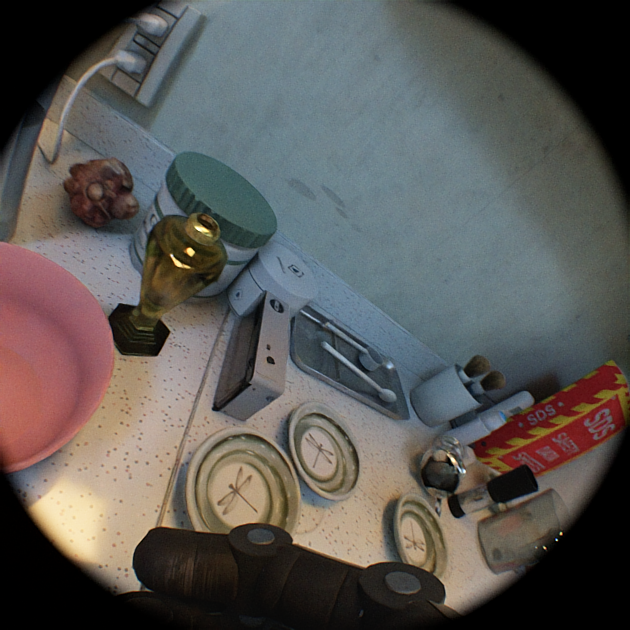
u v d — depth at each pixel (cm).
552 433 50.2
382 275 47.8
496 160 36.3
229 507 20.1
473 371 45.0
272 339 26.3
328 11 27.3
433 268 46.8
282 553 6.1
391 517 31.1
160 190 25.5
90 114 32.0
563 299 50.0
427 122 34.1
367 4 26.6
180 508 18.6
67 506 14.4
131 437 19.4
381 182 38.9
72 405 15.8
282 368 24.9
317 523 24.8
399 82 31.5
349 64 30.6
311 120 34.4
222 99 33.0
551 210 40.0
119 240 29.3
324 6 26.9
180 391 24.1
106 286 25.1
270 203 40.9
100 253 26.7
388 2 26.3
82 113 31.8
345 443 31.6
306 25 28.2
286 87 32.2
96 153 34.7
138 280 28.0
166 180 24.6
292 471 23.8
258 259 31.7
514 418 54.6
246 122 34.6
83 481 15.8
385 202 40.5
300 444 28.1
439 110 33.1
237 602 5.8
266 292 30.4
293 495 22.8
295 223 42.7
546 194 38.6
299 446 27.8
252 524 7.4
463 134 34.6
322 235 43.7
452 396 46.4
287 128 35.0
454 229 42.7
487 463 57.0
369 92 32.3
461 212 41.0
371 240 44.1
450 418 48.1
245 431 23.4
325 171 38.2
